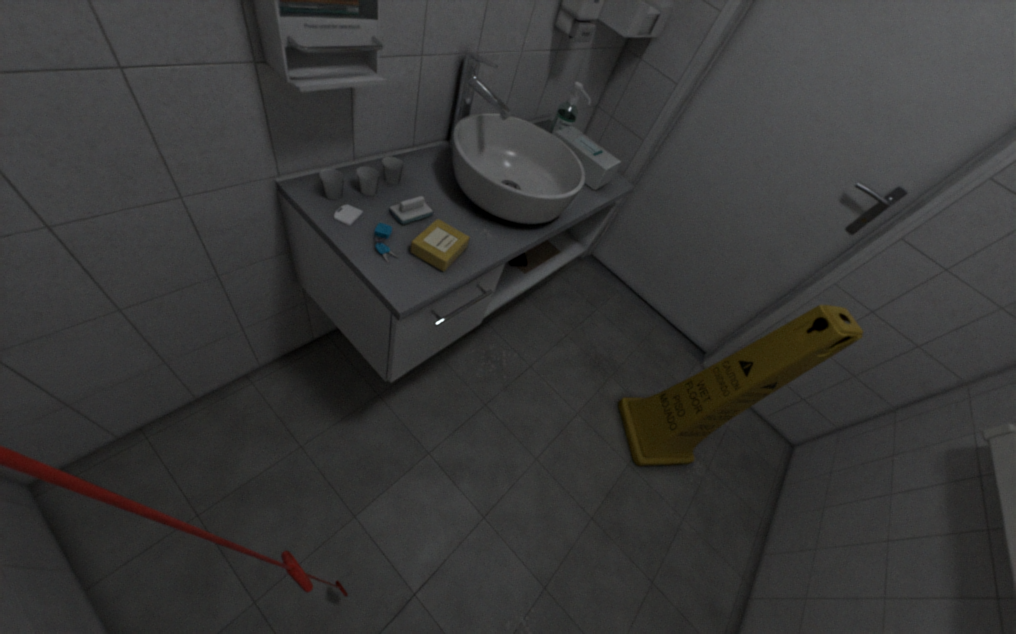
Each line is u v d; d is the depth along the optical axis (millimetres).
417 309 856
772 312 1751
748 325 1911
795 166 1513
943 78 1177
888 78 1249
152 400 1112
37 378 834
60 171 629
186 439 1174
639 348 2035
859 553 1231
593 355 1902
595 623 1242
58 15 519
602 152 1358
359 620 1064
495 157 1227
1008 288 1232
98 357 901
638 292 2276
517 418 1572
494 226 1074
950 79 1169
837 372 1684
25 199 623
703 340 2148
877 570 1142
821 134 1419
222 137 765
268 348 1323
